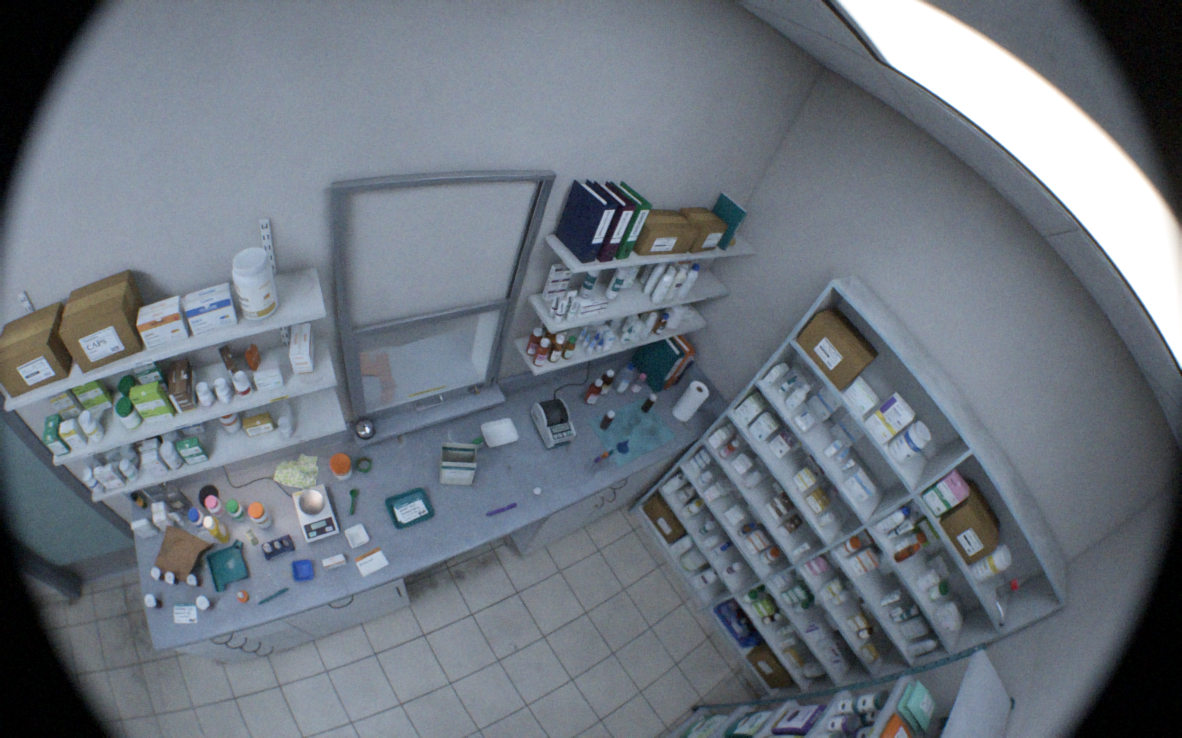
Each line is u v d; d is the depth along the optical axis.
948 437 1.374
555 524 2.064
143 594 0.815
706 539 2.391
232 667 1.320
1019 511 0.951
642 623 2.335
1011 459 1.145
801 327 1.606
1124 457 0.689
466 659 1.893
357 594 1.258
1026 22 0.134
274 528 1.247
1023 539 1.075
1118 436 0.718
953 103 0.570
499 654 1.971
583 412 2.127
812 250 1.764
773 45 1.223
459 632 1.983
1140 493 0.605
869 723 0.983
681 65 1.142
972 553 1.108
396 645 1.810
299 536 1.274
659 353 2.277
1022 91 0.262
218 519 1.156
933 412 1.422
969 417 1.210
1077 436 0.884
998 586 1.099
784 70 1.354
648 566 2.614
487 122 0.996
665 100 1.233
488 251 1.356
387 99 0.796
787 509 1.898
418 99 0.841
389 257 1.145
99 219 0.480
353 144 0.831
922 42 0.391
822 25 0.677
